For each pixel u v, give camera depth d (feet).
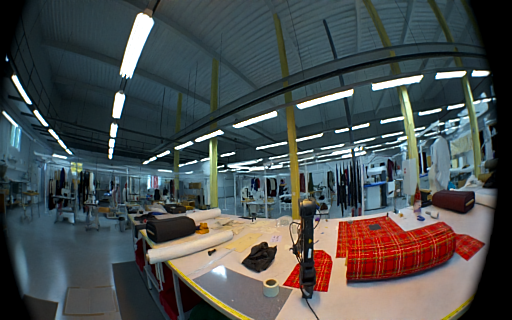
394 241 1.568
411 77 5.359
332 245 3.497
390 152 36.000
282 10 16.062
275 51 23.218
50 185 6.179
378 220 3.954
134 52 5.173
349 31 16.937
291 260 3.249
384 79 7.059
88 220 9.167
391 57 7.135
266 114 12.894
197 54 22.517
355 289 1.607
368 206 15.837
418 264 0.916
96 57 13.976
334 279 2.094
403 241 1.393
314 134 19.945
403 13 9.030
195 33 18.529
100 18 9.703
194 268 3.011
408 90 24.226
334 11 14.518
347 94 9.330
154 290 5.521
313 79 11.709
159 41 18.055
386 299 1.032
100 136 28.485
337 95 9.675
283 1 14.878
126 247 9.207
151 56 20.250
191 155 57.091
